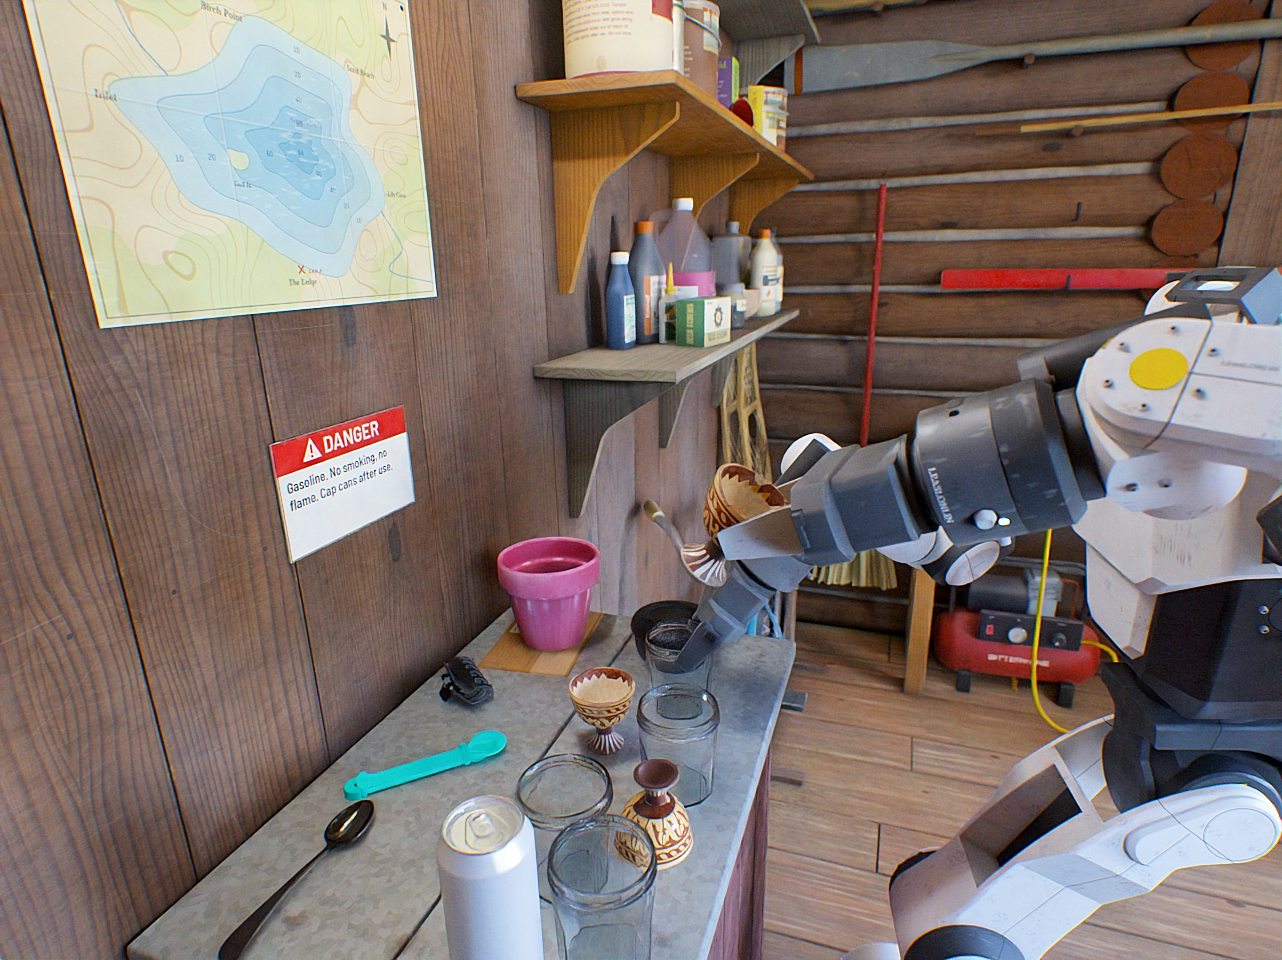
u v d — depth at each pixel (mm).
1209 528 624
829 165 2382
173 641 614
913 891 946
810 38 2144
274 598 713
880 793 1966
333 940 594
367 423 811
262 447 684
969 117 2245
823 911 1617
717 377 2274
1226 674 679
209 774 659
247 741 696
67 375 519
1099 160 2157
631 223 1524
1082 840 790
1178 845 758
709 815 720
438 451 948
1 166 471
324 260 734
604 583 1553
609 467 1523
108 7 522
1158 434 349
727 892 827
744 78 2186
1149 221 2163
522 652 1016
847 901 1641
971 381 2432
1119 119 2039
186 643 626
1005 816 927
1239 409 330
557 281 1227
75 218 513
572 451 1313
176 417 600
